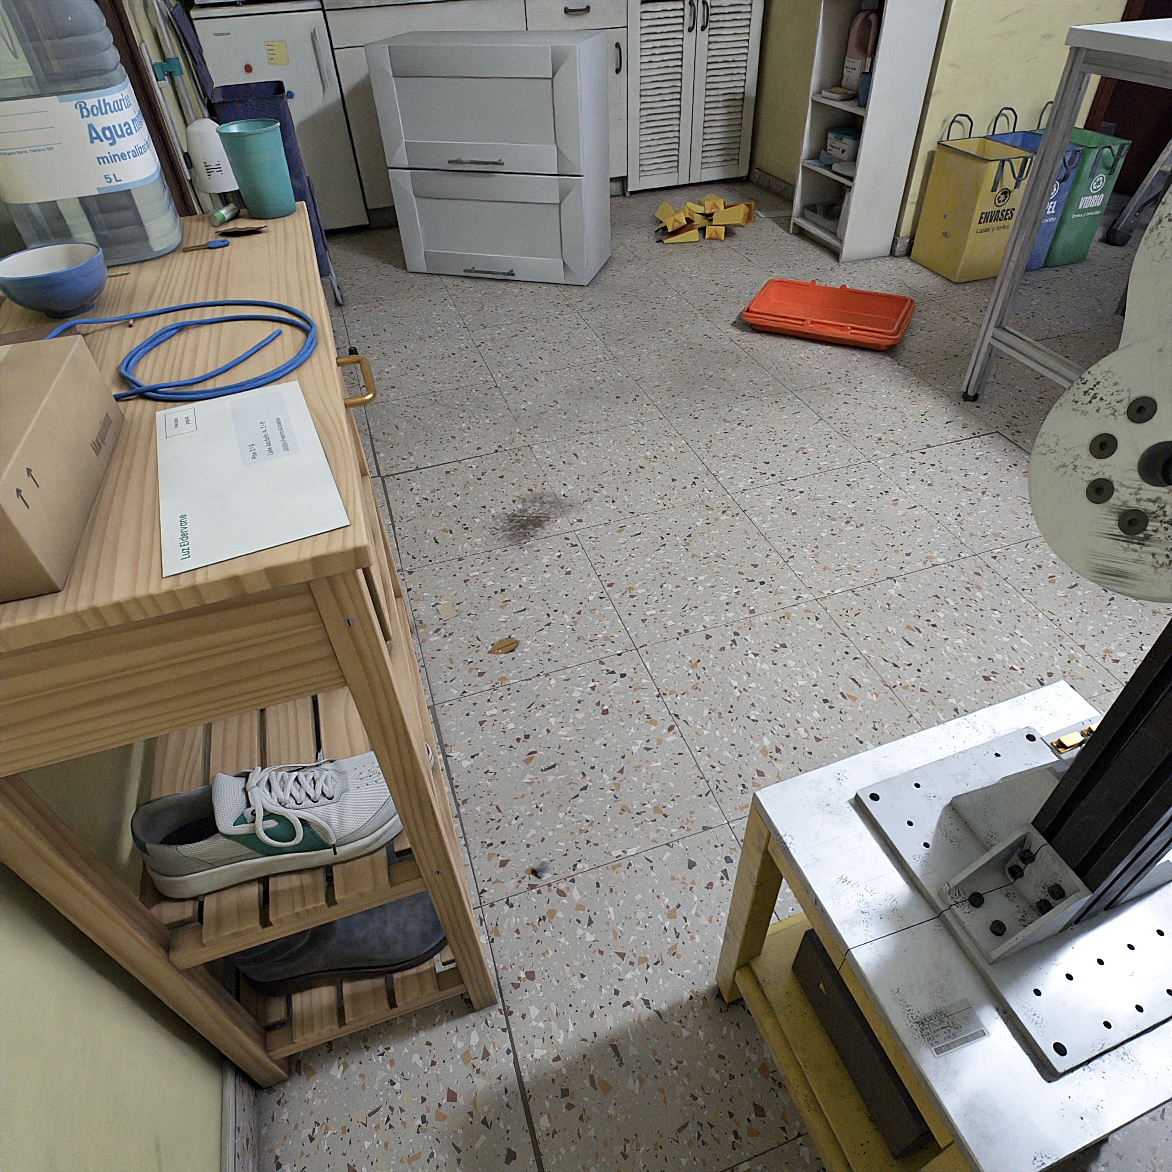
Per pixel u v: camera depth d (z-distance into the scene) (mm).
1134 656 1413
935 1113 524
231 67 2905
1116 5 2637
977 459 1916
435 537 1753
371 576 535
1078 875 554
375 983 927
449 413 2181
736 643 1472
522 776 1264
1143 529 165
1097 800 509
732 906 842
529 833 1186
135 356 656
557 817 1205
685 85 3463
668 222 3133
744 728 1321
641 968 1030
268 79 2965
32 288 693
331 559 457
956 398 2148
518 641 1496
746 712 1347
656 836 1175
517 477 1924
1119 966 560
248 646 498
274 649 507
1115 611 1502
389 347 2525
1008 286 1908
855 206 2825
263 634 496
